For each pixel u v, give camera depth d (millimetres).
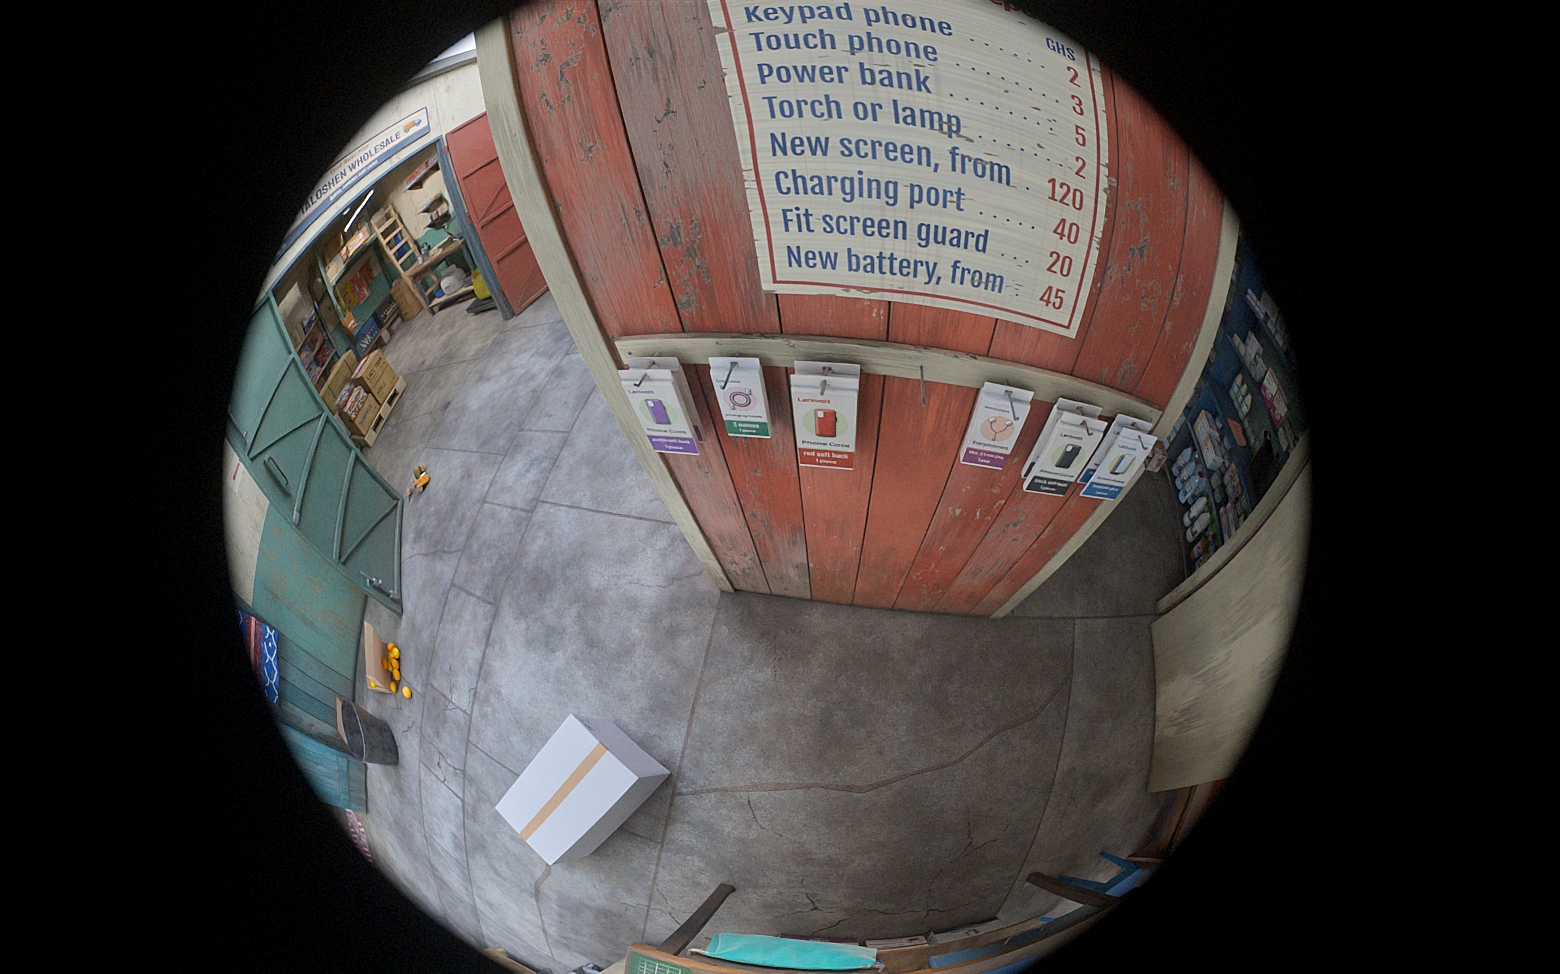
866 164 330
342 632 1378
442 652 1532
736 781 1215
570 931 671
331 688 1052
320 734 660
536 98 238
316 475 1093
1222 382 854
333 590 1362
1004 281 404
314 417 1085
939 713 1255
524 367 2569
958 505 838
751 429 689
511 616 1622
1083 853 644
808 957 369
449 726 1315
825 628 1484
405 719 1297
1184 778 415
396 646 1546
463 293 3568
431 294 4289
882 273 451
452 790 1106
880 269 447
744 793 1186
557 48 158
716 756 1273
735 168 367
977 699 1253
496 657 1518
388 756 1034
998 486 753
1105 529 1482
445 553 1845
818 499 932
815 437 633
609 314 588
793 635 1485
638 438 842
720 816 1139
